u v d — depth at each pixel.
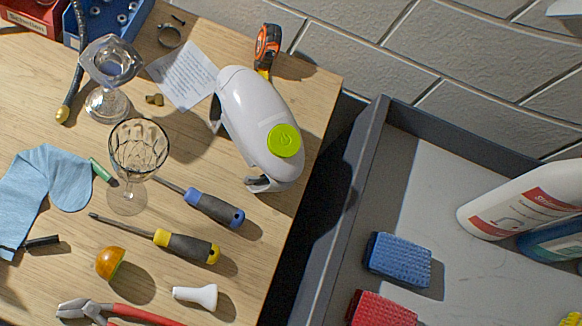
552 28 0.716
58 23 0.867
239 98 0.729
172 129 0.852
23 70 0.863
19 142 0.818
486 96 0.845
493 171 0.905
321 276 0.749
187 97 0.875
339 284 0.808
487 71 0.803
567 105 0.806
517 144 0.904
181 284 0.764
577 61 0.745
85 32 0.828
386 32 0.822
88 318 0.735
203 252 0.753
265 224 0.809
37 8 0.904
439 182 0.888
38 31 0.880
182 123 0.857
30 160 0.791
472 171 0.902
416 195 0.875
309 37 0.897
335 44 0.886
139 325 0.738
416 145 0.909
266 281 0.778
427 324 0.799
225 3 0.910
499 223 0.800
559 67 0.758
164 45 0.899
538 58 0.756
